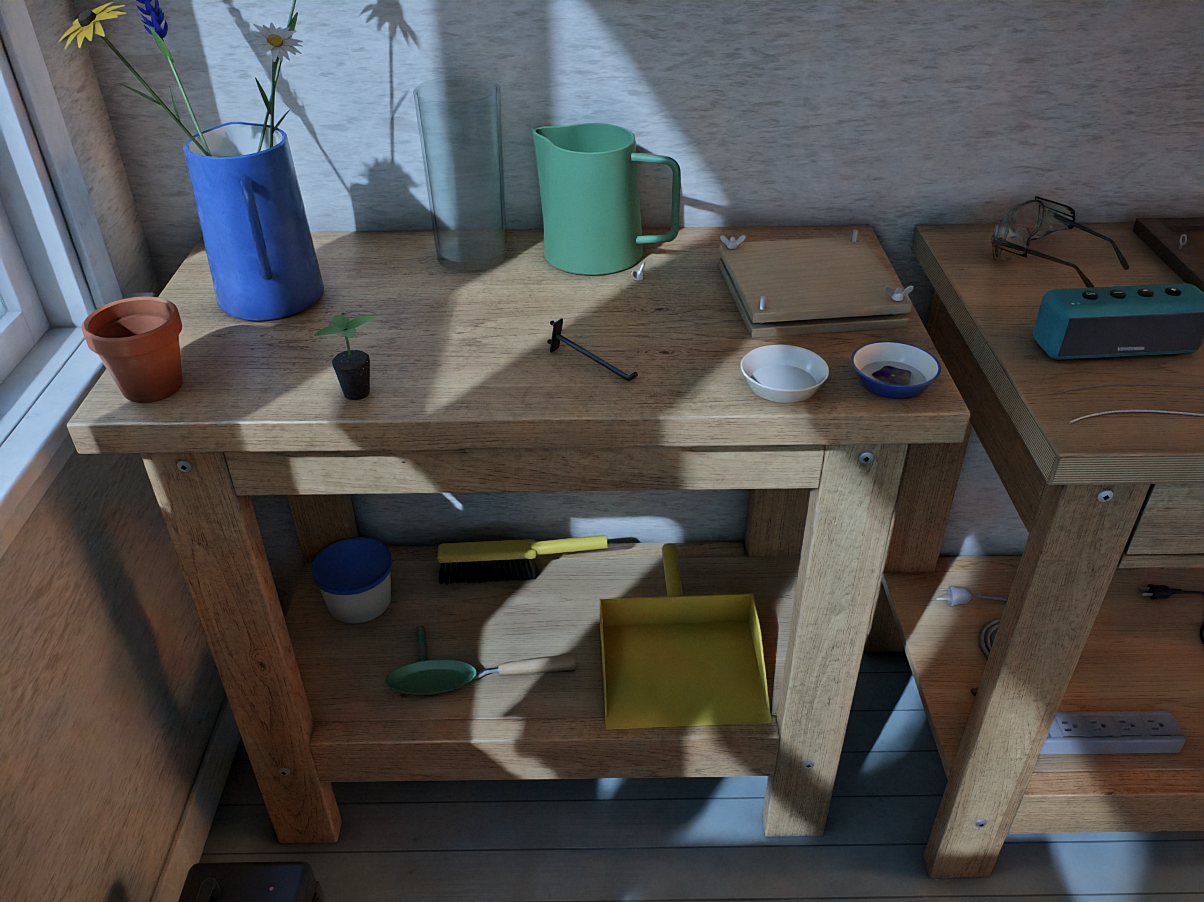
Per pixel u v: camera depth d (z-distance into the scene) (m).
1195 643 1.554
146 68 1.227
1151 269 1.247
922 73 1.241
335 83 1.240
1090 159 1.309
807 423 1.007
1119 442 0.961
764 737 1.373
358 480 1.095
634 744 1.378
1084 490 1.024
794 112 1.268
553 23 1.201
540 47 1.217
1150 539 1.066
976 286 1.215
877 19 1.202
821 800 1.461
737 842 1.511
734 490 1.637
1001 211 1.351
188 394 1.040
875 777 1.599
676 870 1.476
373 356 1.097
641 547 1.679
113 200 1.272
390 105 1.257
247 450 1.020
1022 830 1.390
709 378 1.056
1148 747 1.384
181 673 1.460
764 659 1.482
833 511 1.129
